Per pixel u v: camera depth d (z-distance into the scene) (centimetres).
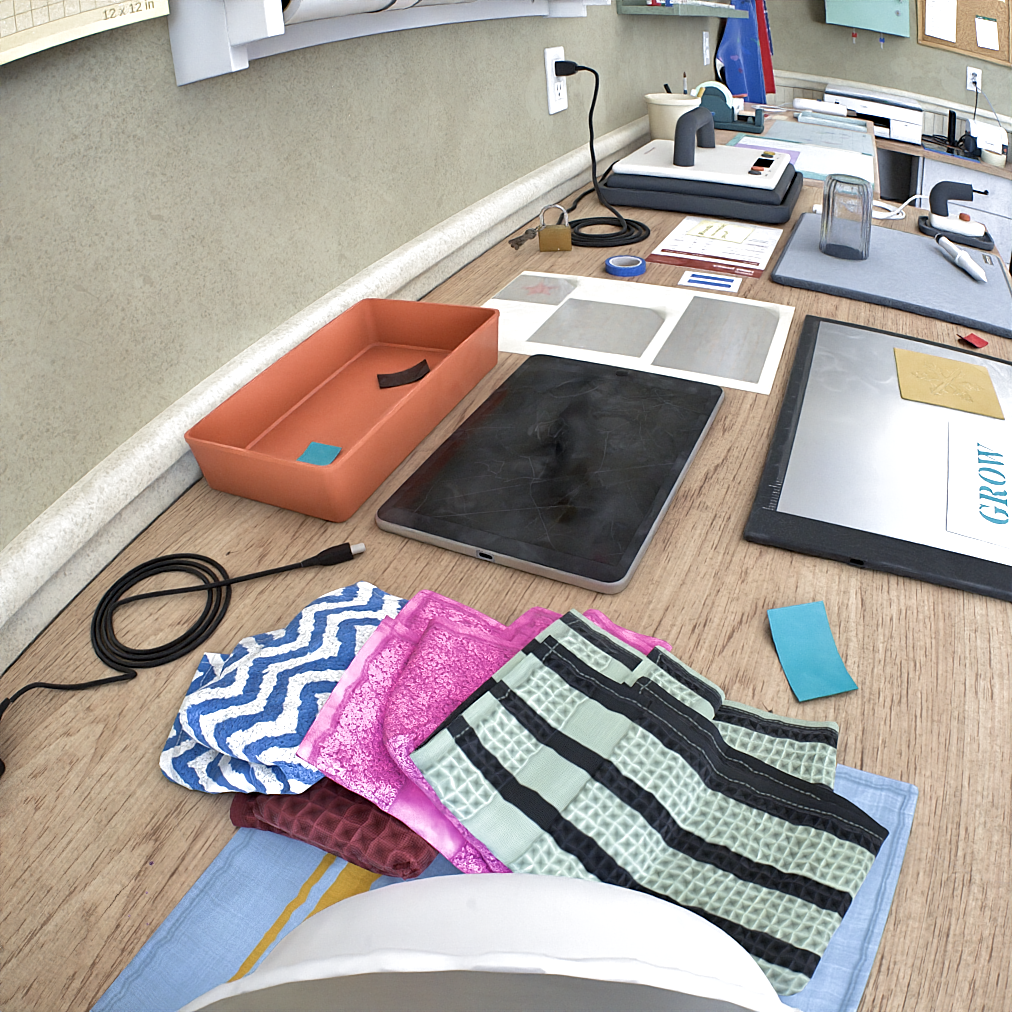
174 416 54.2
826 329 67.2
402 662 34.8
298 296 66.9
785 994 23.8
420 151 78.2
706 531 47.2
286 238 63.1
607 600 43.3
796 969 23.9
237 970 26.6
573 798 29.4
